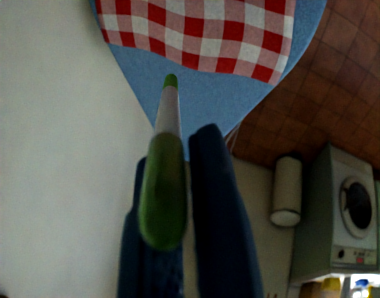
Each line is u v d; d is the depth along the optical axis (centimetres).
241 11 23.8
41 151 35.0
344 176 135.8
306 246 143.8
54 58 32.4
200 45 29.8
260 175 196.9
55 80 34.6
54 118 37.3
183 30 28.6
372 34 72.1
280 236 171.0
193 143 7.2
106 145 64.4
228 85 34.1
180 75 35.5
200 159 6.5
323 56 100.3
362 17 69.3
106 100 57.8
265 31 24.8
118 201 83.9
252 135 173.8
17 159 28.2
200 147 6.8
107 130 62.9
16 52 22.3
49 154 37.9
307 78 116.4
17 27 20.5
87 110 49.4
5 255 25.1
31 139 31.4
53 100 35.6
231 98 36.0
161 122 7.7
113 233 84.2
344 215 118.2
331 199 125.4
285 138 163.2
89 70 45.6
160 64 34.8
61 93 37.7
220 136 7.1
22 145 29.1
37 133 32.9
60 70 35.3
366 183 133.6
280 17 22.4
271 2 21.4
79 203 53.9
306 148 162.7
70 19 32.8
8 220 26.6
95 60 46.8
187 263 159.5
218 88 35.3
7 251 25.8
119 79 62.2
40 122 33.2
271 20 23.2
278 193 164.6
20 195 30.0
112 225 81.7
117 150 73.5
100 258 73.8
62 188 44.7
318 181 152.7
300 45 24.3
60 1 28.0
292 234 171.7
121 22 29.7
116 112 66.1
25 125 29.0
